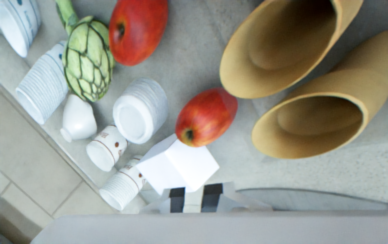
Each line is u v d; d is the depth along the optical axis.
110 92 0.341
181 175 0.291
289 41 0.123
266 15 0.116
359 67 0.112
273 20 0.118
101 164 0.481
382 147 0.154
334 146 0.125
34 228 0.645
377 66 0.109
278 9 0.113
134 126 0.312
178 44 0.202
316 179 0.208
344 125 0.128
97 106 0.406
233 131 0.233
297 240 0.053
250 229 0.062
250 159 0.246
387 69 0.108
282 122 0.151
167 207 0.114
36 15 0.311
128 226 0.092
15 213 0.620
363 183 0.181
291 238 0.054
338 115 0.131
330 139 0.131
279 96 0.176
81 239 0.101
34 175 0.590
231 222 0.067
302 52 0.118
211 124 0.201
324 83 0.112
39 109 0.346
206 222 0.072
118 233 0.091
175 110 0.271
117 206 0.508
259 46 0.129
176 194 0.111
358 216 0.051
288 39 0.124
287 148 0.151
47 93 0.335
